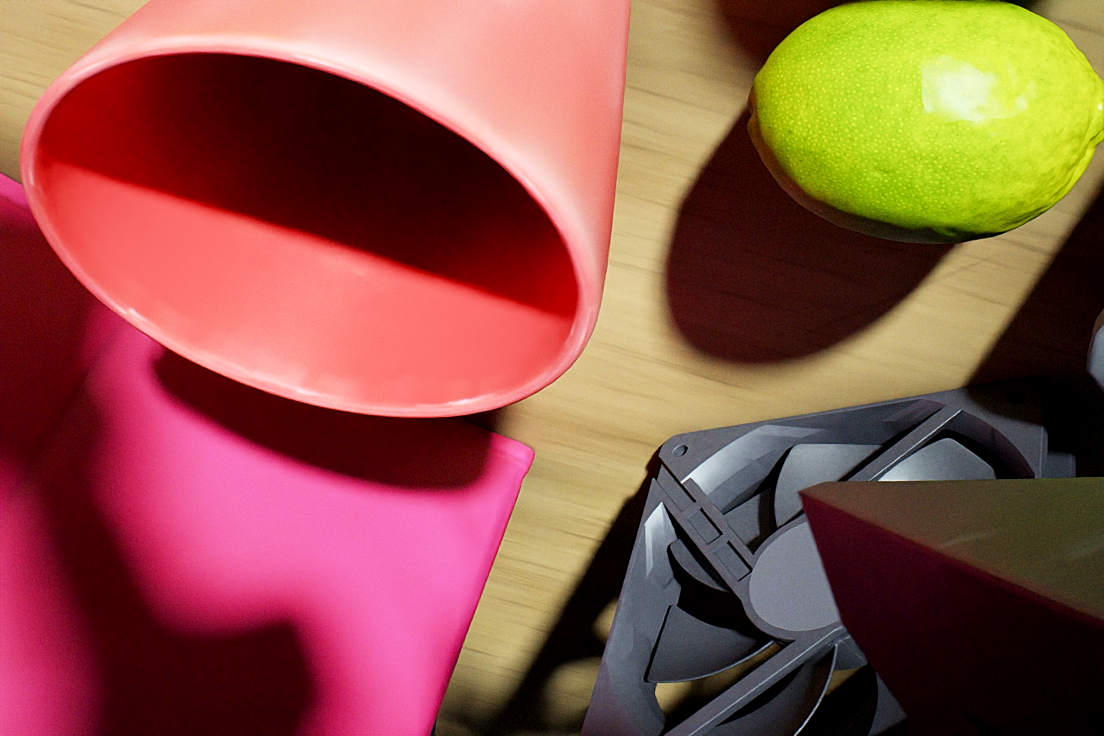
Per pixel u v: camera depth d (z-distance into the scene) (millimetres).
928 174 260
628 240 376
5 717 323
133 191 280
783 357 399
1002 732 54
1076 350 371
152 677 347
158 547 373
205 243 294
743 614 520
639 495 470
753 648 372
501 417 452
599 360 418
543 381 264
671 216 365
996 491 60
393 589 401
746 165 346
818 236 359
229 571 377
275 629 373
